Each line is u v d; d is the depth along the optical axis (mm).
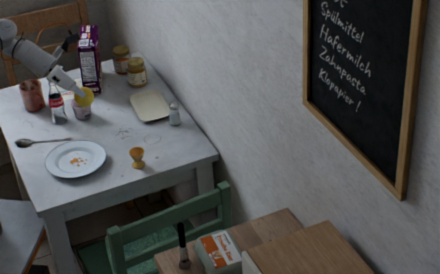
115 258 2272
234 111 2435
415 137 1527
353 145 1746
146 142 2749
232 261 1994
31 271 2869
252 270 1844
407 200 1627
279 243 1897
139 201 3625
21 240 2633
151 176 2608
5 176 3824
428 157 1506
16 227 2685
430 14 1366
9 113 2937
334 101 1777
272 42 2017
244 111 2354
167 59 2945
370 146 1685
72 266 2701
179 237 2020
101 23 3630
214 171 2817
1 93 3049
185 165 2644
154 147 2724
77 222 3535
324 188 1989
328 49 1730
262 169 2360
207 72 2563
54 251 2632
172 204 3511
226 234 2073
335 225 1994
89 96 2439
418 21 1376
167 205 3593
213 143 2730
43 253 3391
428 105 1454
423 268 1649
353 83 1672
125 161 2671
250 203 2556
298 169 2107
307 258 1853
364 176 1770
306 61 1829
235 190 2660
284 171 2203
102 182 2589
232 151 2567
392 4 1449
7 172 3830
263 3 1997
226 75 2406
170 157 2675
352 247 1940
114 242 2234
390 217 1715
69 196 2542
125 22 3368
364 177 1772
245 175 2519
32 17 3328
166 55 2942
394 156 1605
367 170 1749
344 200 1902
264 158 2317
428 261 1622
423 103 1467
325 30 1717
